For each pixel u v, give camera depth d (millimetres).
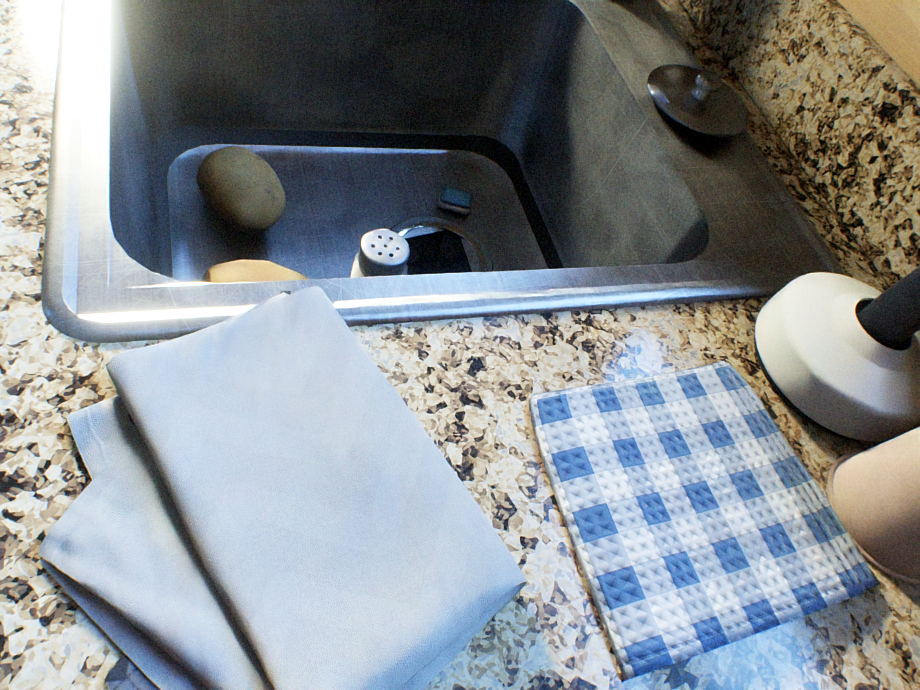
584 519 336
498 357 389
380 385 336
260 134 695
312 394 326
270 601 268
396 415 328
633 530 336
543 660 300
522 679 293
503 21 676
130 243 445
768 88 614
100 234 364
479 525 306
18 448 294
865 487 372
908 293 382
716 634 318
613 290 438
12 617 259
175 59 613
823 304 420
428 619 272
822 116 564
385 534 295
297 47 639
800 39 578
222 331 336
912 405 397
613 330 424
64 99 410
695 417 389
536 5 666
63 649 257
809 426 420
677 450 373
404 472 310
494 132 775
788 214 540
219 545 275
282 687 248
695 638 313
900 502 353
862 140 532
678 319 444
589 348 410
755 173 562
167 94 631
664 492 356
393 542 293
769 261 500
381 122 731
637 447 367
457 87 723
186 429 301
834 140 555
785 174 578
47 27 448
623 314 434
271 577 273
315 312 353
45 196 372
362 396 329
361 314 376
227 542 276
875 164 523
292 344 341
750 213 528
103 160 393
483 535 303
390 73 687
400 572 285
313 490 299
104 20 462
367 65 673
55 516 283
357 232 673
